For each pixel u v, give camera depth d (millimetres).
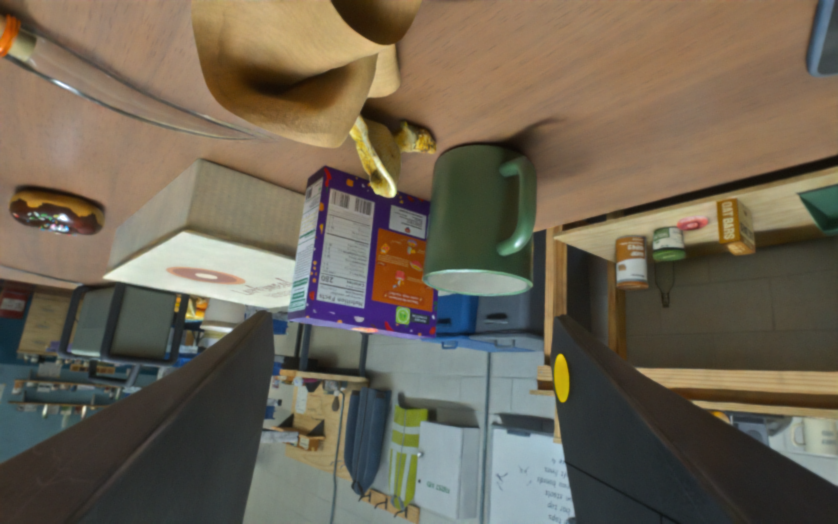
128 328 999
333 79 228
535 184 305
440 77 282
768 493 54
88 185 505
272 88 248
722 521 53
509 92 290
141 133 381
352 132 338
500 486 2531
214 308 914
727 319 1871
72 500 52
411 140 325
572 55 254
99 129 381
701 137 319
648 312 2122
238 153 401
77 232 561
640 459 70
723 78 262
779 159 338
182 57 284
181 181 442
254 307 2020
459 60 266
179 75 302
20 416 7373
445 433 2736
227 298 727
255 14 209
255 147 388
